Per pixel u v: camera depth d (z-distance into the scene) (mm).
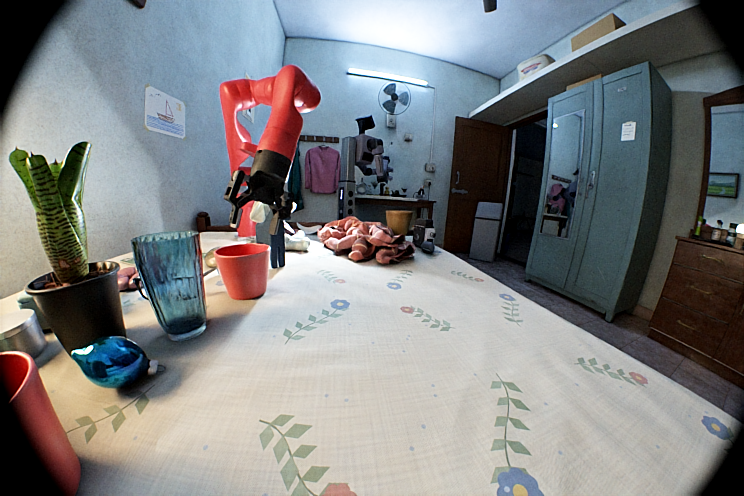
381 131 2651
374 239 693
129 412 112
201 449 111
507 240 3335
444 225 3177
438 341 300
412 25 1912
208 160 1125
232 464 108
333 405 181
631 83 834
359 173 2742
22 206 200
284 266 558
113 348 125
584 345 268
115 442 83
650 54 748
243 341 248
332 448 138
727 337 423
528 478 107
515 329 332
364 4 1631
